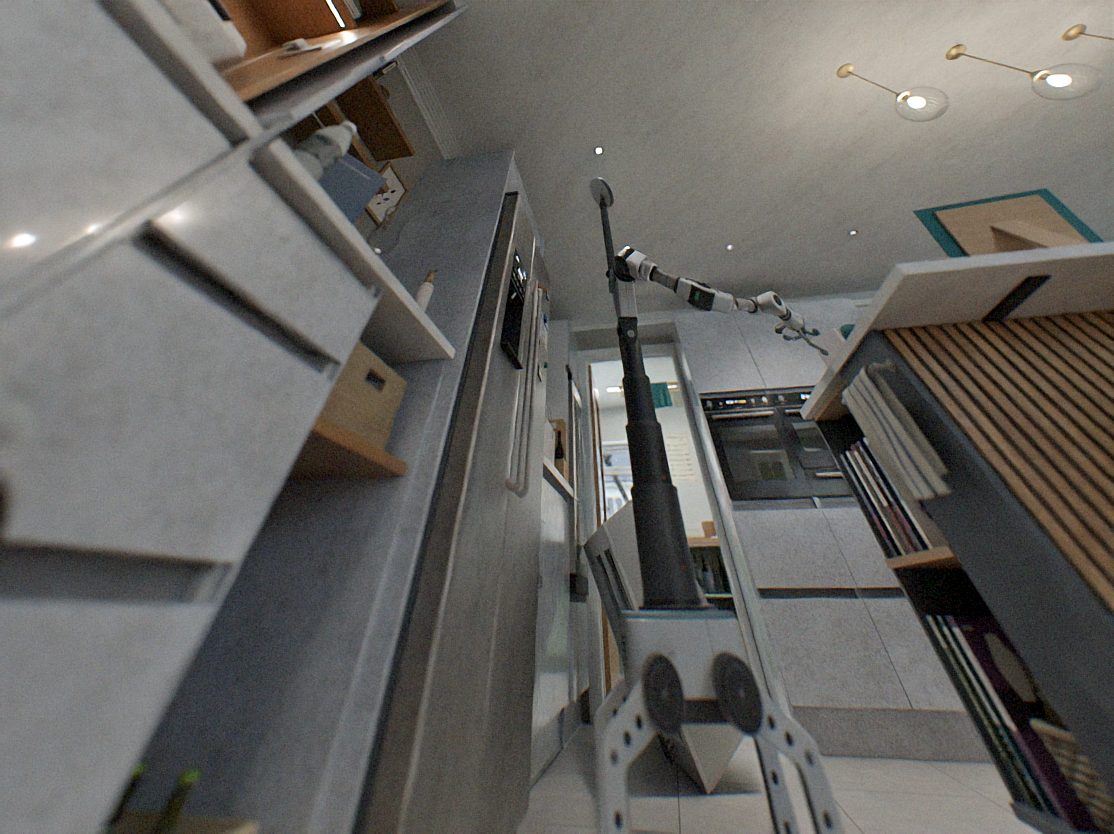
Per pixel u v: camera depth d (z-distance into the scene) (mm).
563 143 2470
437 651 645
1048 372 817
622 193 2767
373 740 575
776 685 1764
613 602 1924
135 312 400
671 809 1125
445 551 748
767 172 2632
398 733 577
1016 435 740
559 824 1046
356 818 524
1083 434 730
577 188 2734
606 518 3279
